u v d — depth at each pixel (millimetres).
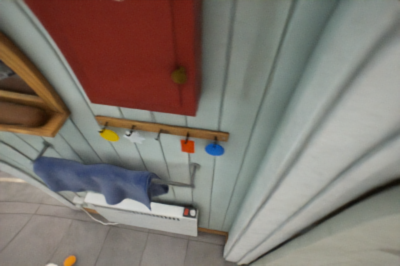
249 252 1096
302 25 353
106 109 613
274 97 482
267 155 625
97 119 640
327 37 331
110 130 643
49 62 506
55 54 485
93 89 441
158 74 379
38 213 1667
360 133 293
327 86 271
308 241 646
